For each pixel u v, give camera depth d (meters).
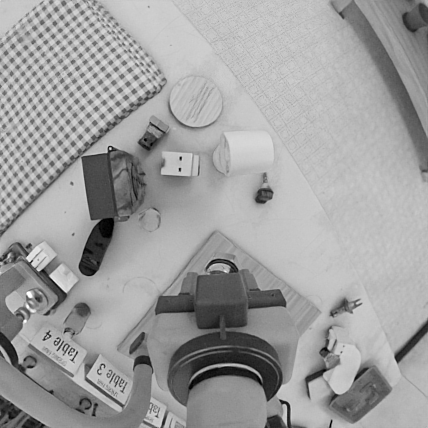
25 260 0.412
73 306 0.459
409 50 0.997
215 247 0.477
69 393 1.285
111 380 0.471
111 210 0.301
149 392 0.256
